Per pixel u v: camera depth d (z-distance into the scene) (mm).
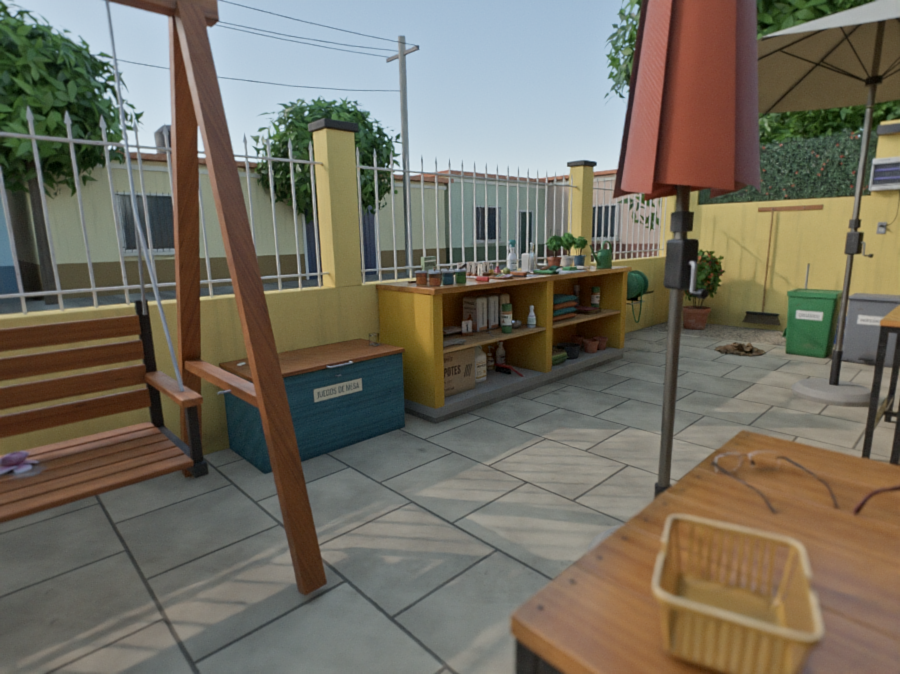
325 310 3200
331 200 3128
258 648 1469
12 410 2211
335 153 3106
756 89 1389
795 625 567
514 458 2684
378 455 2755
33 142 2198
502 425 3154
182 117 1861
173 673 1389
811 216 5554
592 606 601
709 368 4369
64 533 2073
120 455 1621
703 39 1297
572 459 2659
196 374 2145
